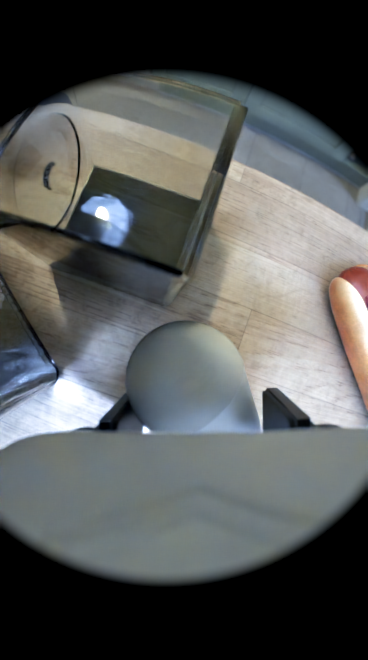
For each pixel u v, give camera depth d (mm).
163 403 86
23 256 138
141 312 143
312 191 1147
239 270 150
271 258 152
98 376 140
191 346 90
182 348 90
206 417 86
